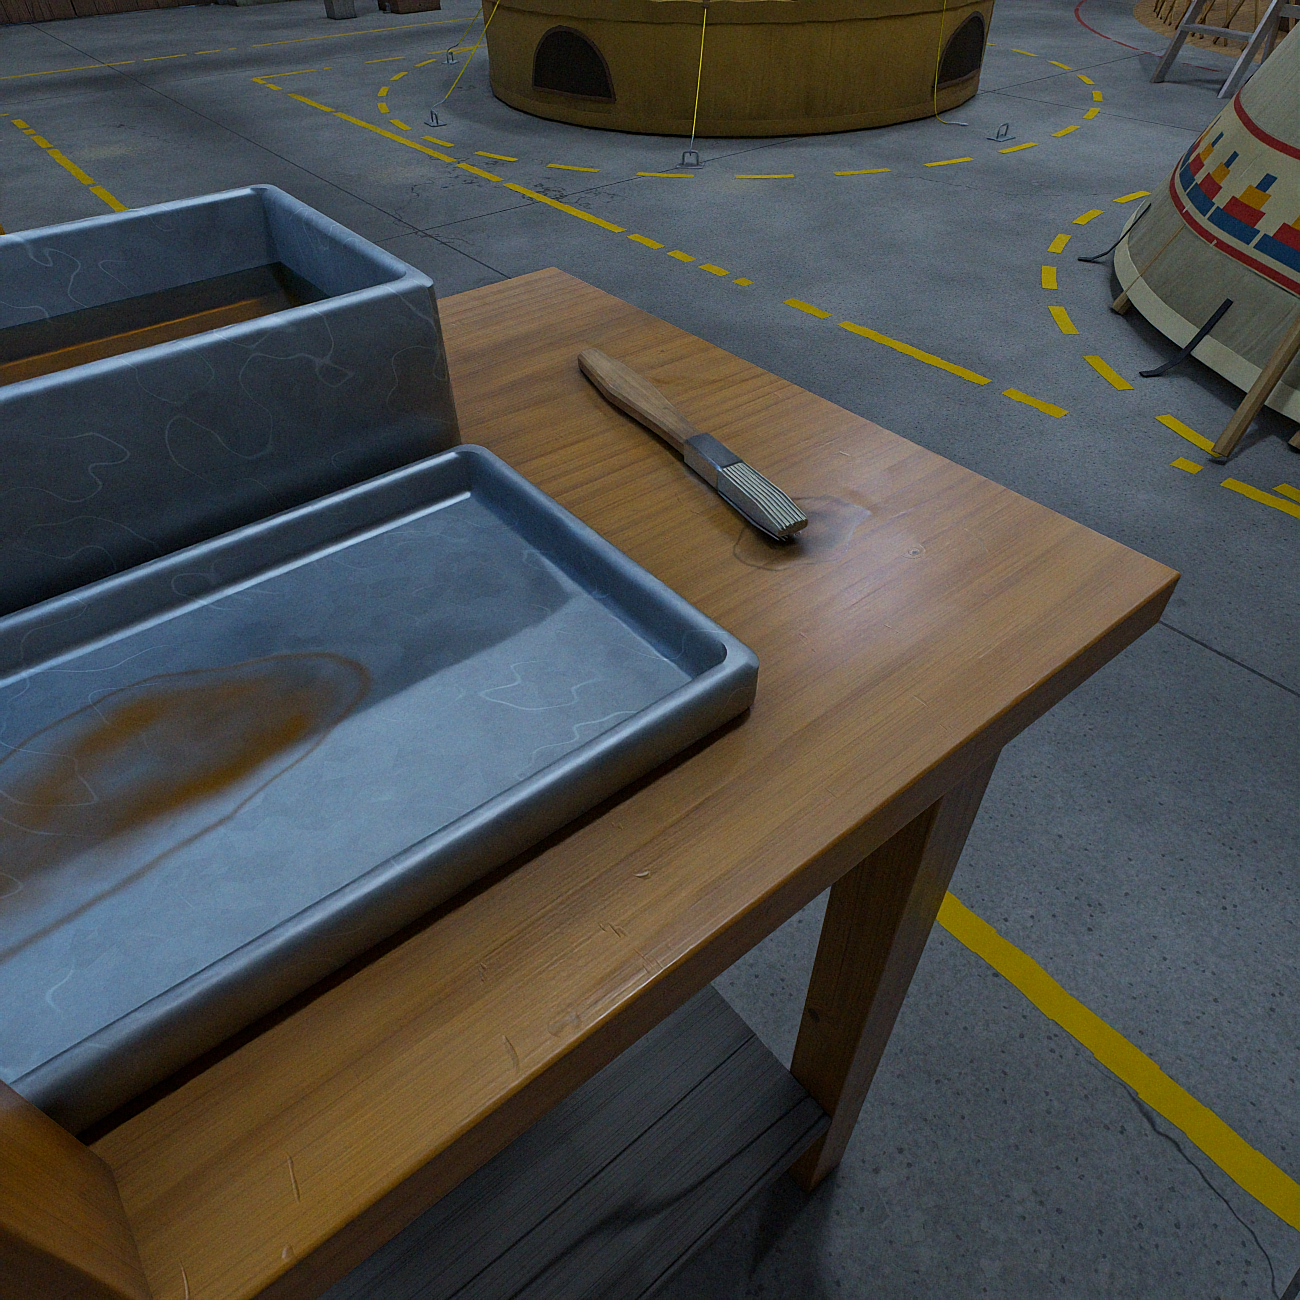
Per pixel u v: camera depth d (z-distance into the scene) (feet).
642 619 1.188
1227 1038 3.136
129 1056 0.731
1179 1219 2.733
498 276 8.598
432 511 1.412
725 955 0.927
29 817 0.977
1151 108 13.229
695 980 0.910
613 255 8.978
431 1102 0.768
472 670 1.144
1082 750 4.116
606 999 0.833
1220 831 3.777
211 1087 0.780
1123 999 3.245
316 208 10.218
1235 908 3.509
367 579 1.286
